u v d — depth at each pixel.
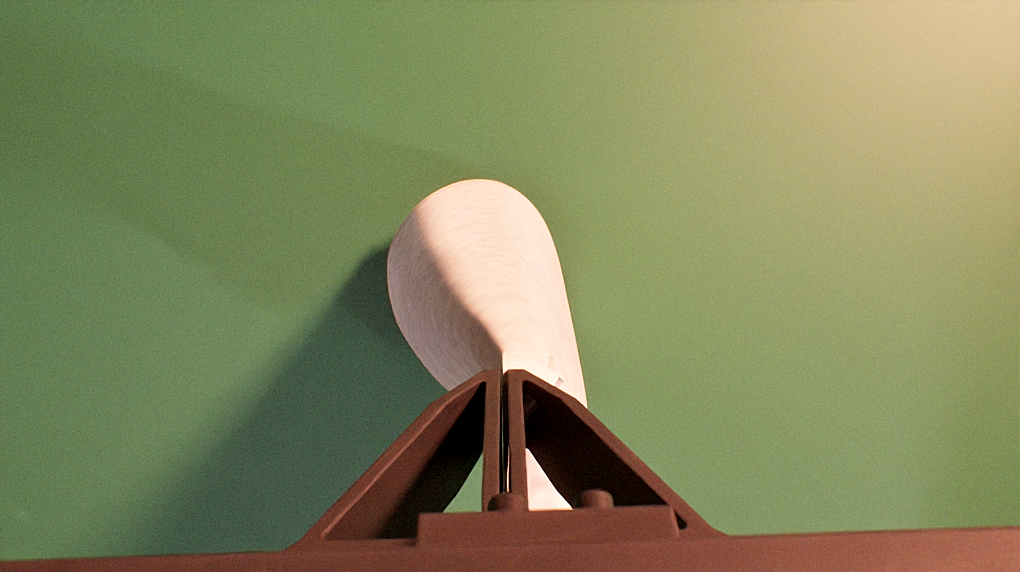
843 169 0.327
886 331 0.325
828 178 0.327
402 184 0.325
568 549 0.058
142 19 0.327
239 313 0.323
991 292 0.326
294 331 0.323
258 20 0.328
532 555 0.057
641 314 0.324
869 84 0.329
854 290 0.325
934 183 0.327
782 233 0.326
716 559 0.057
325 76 0.327
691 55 0.329
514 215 0.258
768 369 0.324
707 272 0.325
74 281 0.323
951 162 0.328
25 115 0.325
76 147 0.325
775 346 0.324
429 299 0.199
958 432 0.323
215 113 0.326
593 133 0.327
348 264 0.324
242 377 0.322
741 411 0.323
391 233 0.325
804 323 0.324
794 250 0.326
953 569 0.056
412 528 0.117
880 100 0.329
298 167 0.325
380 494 0.104
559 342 0.160
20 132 0.325
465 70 0.328
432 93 0.327
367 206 0.325
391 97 0.327
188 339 0.322
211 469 0.320
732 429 0.322
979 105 0.329
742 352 0.324
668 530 0.063
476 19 0.329
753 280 0.325
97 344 0.322
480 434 0.128
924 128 0.328
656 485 0.101
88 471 0.320
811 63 0.329
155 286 0.323
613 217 0.326
